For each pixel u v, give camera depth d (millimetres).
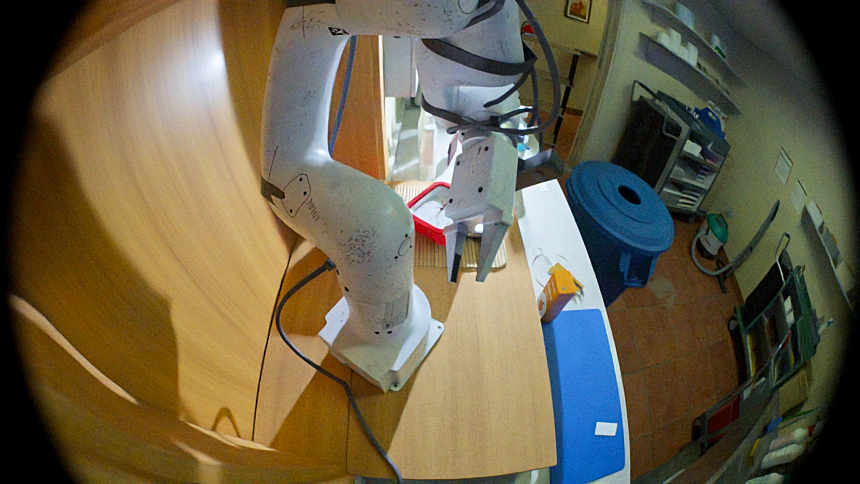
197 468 62
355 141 574
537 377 408
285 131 232
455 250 344
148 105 131
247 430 310
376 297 275
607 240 1017
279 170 244
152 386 146
